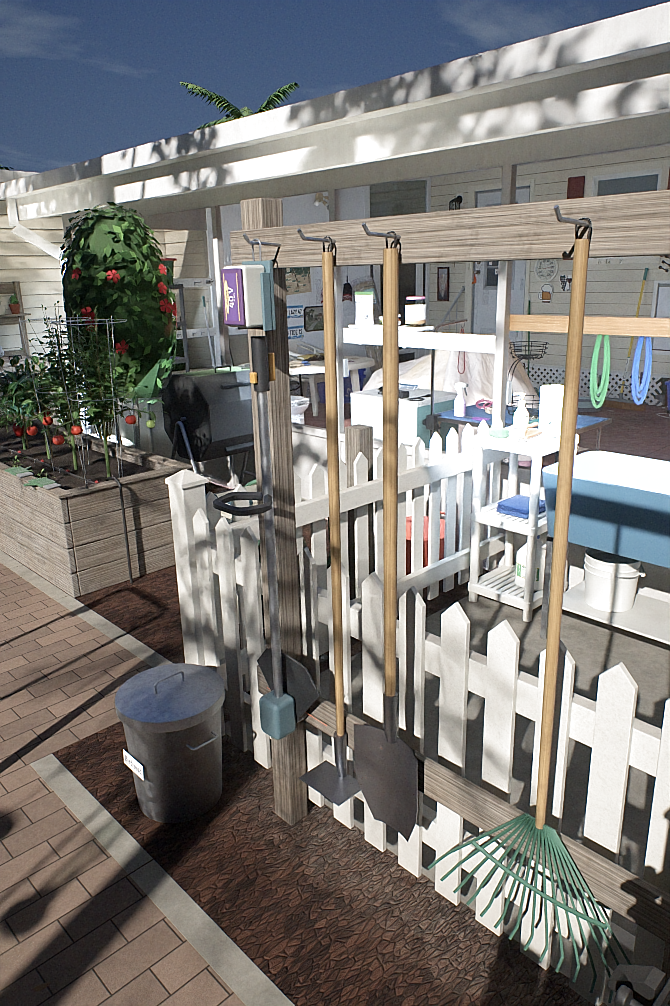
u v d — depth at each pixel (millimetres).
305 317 9129
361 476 3086
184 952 1826
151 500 4075
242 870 2073
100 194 5435
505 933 1856
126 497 3962
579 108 2769
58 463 4637
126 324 4984
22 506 4120
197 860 2112
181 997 1712
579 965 1474
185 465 4200
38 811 2323
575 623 3457
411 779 1700
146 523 4082
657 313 8469
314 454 5004
